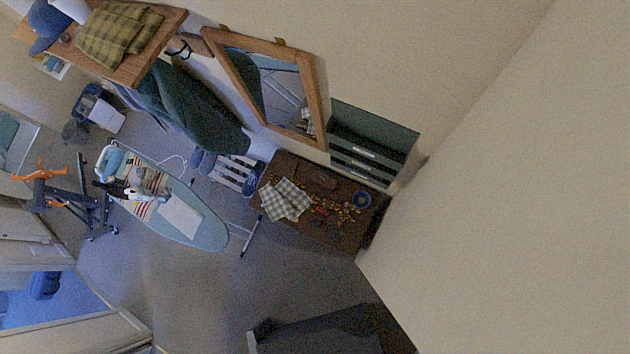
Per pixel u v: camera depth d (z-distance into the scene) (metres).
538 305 0.123
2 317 2.323
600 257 0.093
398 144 0.797
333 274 2.135
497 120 0.320
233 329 2.095
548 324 0.108
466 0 0.287
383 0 0.357
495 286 0.179
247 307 2.133
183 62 0.956
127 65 0.562
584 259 0.103
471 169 0.361
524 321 0.128
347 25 0.445
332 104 0.759
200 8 0.568
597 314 0.081
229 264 2.239
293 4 0.448
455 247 0.301
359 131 0.846
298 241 2.230
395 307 0.424
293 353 1.571
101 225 2.303
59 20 0.625
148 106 1.050
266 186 1.453
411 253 0.502
